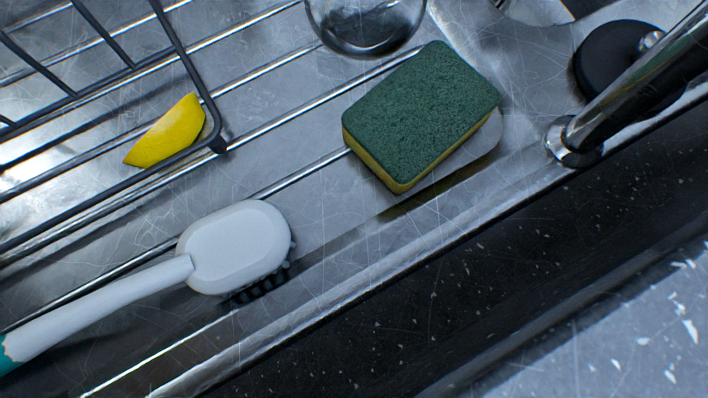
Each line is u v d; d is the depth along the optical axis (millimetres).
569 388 88
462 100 284
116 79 307
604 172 301
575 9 473
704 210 197
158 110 321
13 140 315
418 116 281
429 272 282
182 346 269
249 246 256
